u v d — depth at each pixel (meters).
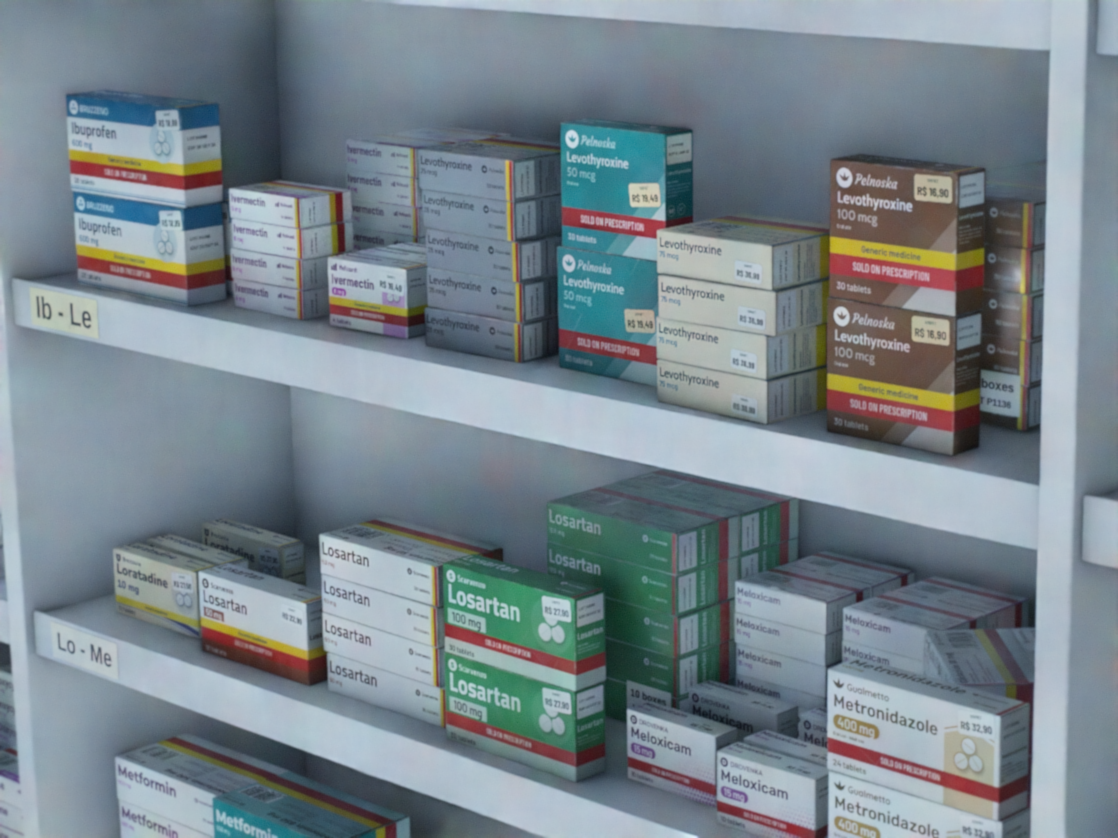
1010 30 1.162
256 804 1.699
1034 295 1.284
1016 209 1.279
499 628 1.488
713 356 1.343
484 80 1.714
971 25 1.176
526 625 1.473
